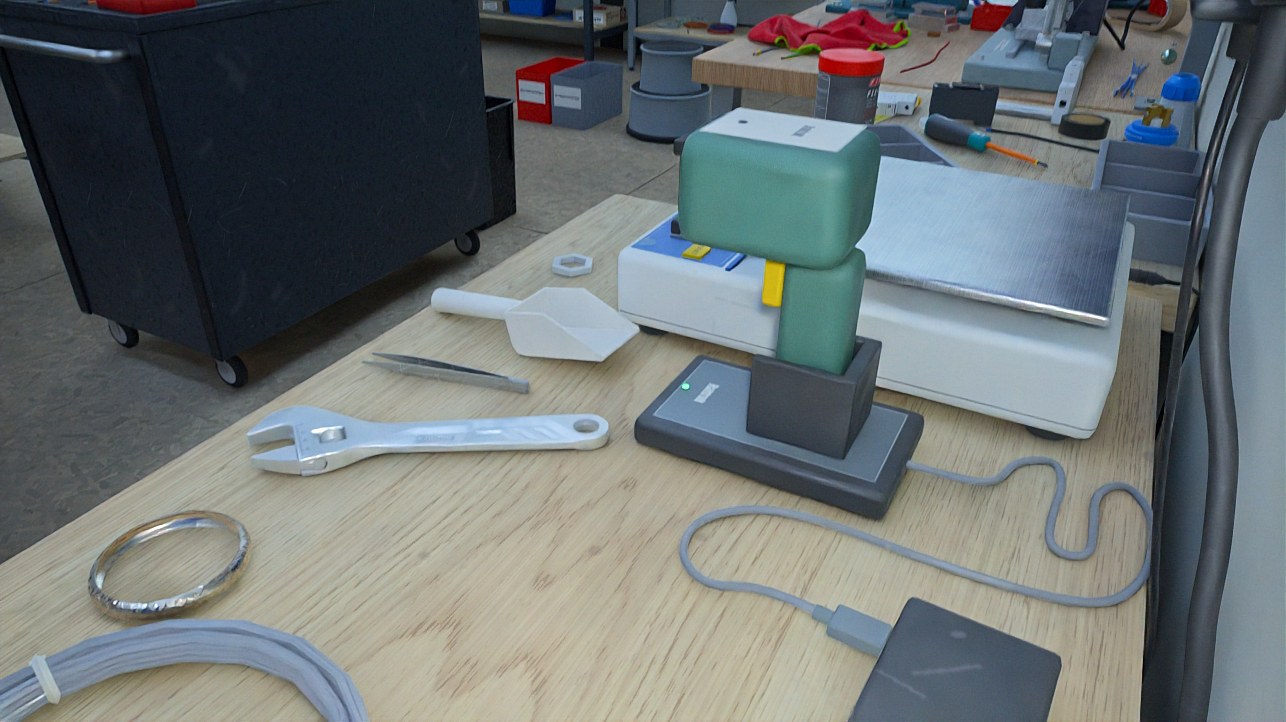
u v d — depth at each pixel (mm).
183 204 1928
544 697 372
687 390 543
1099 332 522
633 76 5308
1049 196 659
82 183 2082
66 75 1926
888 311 545
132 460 1992
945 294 563
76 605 413
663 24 5444
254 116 2032
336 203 2320
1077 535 463
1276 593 345
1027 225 608
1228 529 234
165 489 487
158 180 1936
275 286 2209
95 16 1787
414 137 2519
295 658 368
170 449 2029
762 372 482
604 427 529
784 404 484
